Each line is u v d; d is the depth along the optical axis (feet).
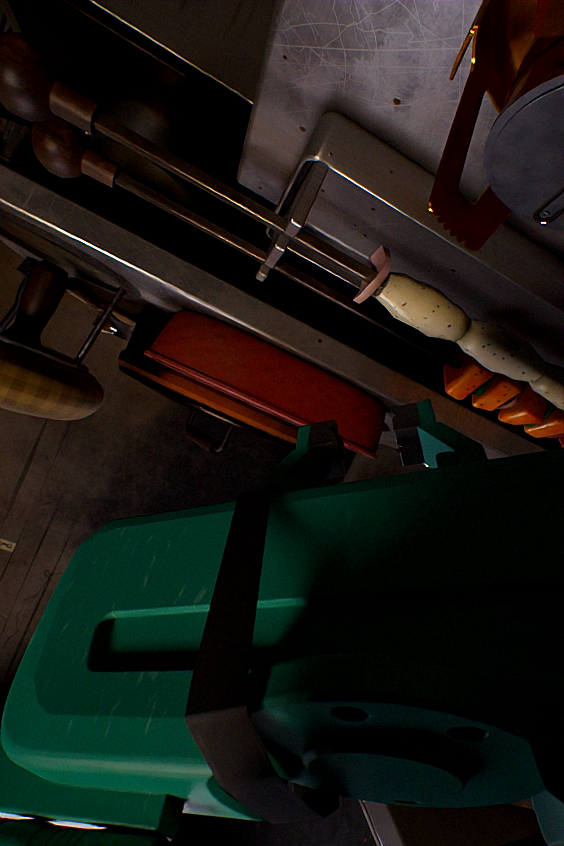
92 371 4.022
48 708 0.331
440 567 0.307
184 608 0.364
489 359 0.971
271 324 1.323
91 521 4.179
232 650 0.274
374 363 1.404
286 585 0.342
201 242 1.813
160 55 1.213
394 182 0.791
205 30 1.228
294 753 0.291
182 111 1.395
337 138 0.762
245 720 0.240
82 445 4.081
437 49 0.583
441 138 0.725
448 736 0.234
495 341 0.945
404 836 1.078
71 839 0.296
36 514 4.072
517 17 0.502
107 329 3.213
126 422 4.135
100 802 0.309
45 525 4.099
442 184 0.562
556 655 0.248
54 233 1.218
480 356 0.973
